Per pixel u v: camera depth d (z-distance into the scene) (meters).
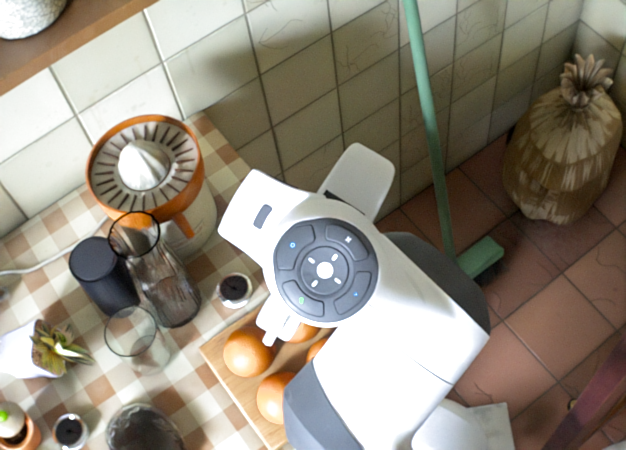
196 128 1.272
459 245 1.968
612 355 0.948
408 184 1.978
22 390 1.074
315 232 0.517
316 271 0.515
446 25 1.563
